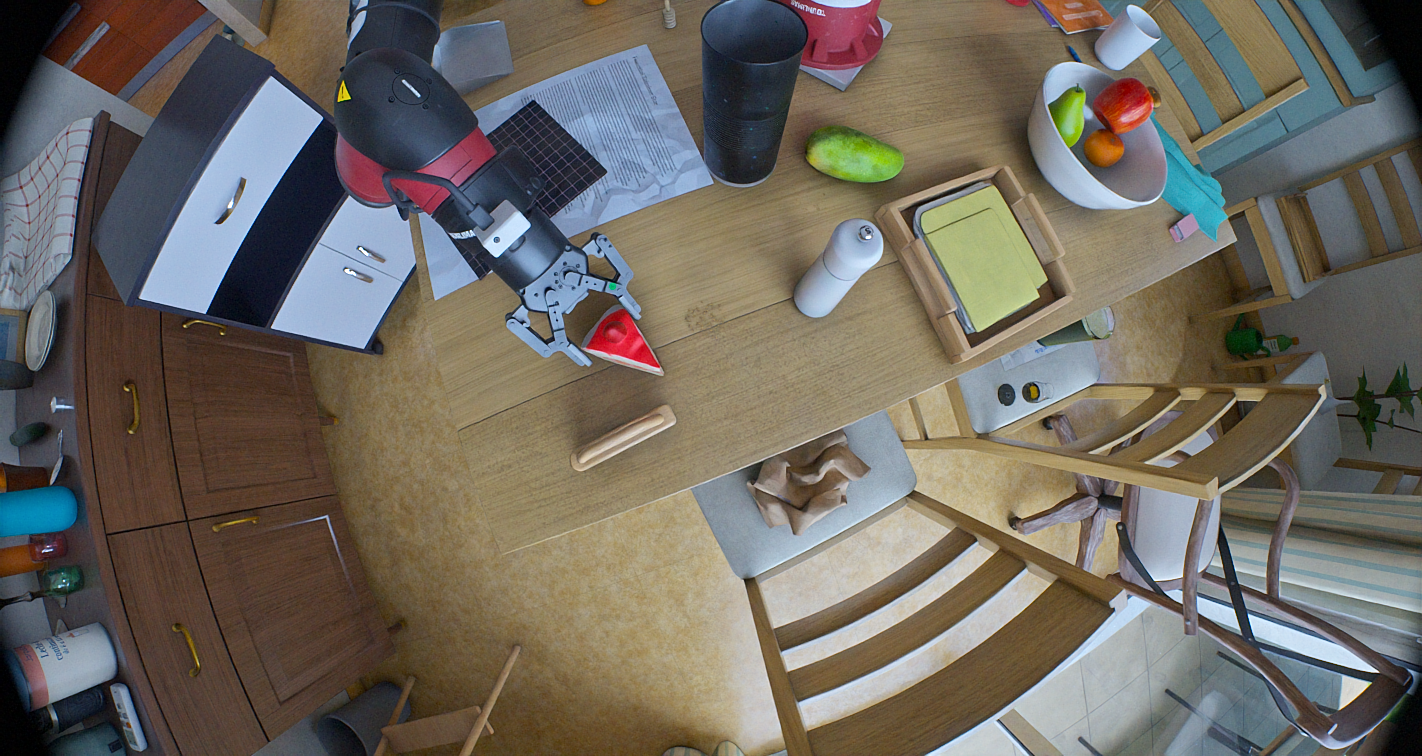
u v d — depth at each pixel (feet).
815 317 1.555
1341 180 2.298
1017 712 2.937
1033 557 1.403
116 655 1.175
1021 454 2.135
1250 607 2.343
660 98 1.621
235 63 1.516
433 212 0.914
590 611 3.845
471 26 1.616
